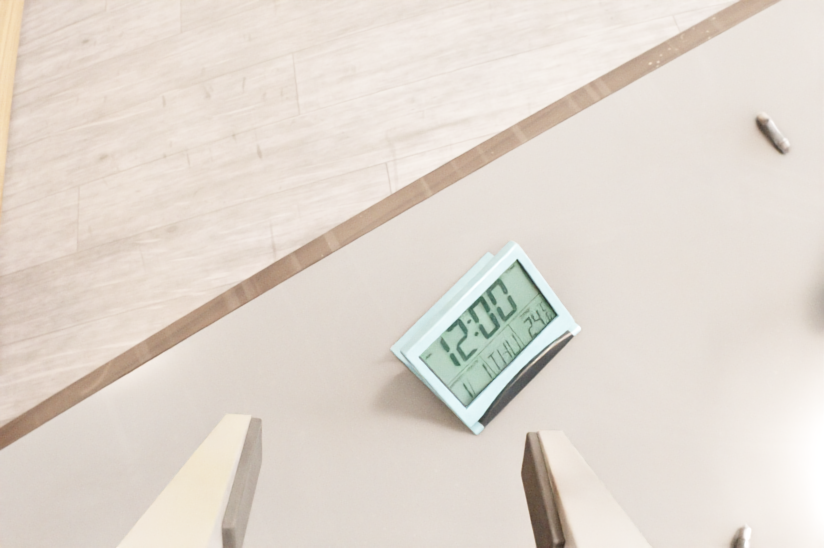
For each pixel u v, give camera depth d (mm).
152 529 119
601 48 1605
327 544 507
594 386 503
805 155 520
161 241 1692
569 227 544
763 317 491
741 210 519
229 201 1685
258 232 1641
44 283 1733
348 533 506
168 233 1695
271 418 546
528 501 152
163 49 1893
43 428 587
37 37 2036
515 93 1614
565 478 142
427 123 1637
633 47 1589
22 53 2029
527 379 509
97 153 1827
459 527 492
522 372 506
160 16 1938
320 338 558
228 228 1662
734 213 519
